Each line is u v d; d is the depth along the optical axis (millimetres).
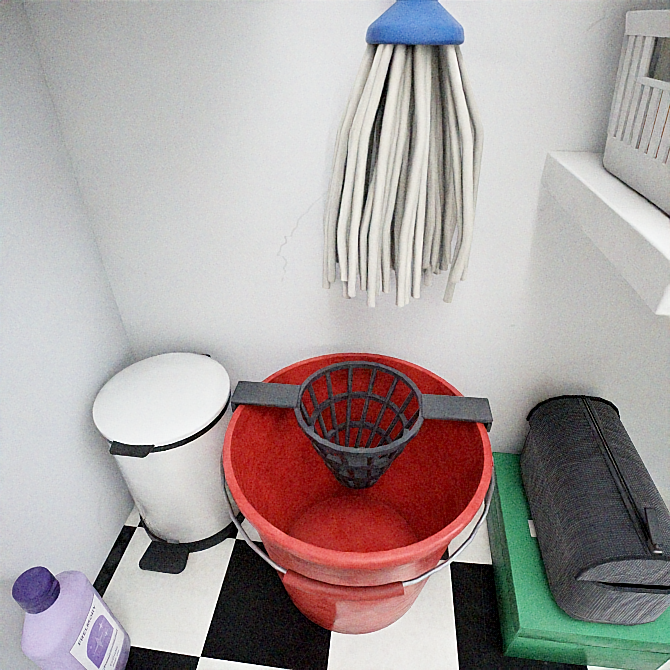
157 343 655
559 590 472
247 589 592
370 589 379
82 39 432
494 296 549
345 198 409
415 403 585
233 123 466
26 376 462
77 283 536
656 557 394
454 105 372
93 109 471
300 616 564
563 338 573
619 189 341
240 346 640
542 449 549
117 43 432
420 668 515
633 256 280
